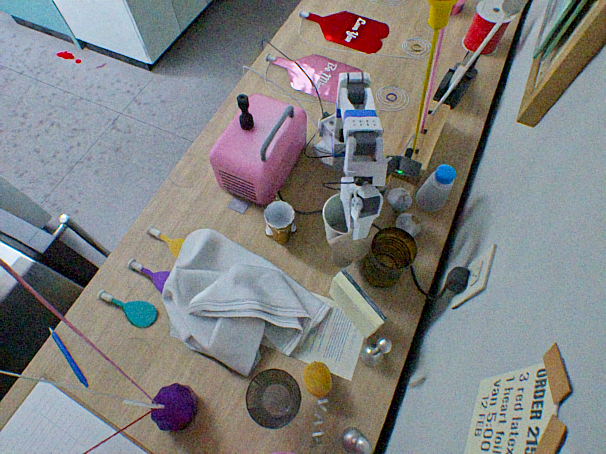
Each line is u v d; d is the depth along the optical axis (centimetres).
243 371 65.4
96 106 217.5
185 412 60.4
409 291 72.6
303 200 82.2
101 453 61.1
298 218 80.2
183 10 224.4
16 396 65.6
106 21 204.3
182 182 84.9
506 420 30.1
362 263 75.4
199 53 235.7
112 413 64.1
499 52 101.9
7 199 145.9
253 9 254.4
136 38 205.0
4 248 82.9
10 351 85.2
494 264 49.3
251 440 61.9
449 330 56.4
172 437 62.3
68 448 61.5
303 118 77.1
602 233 28.6
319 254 76.5
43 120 213.6
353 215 57.9
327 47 104.1
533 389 28.3
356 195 57.1
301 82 97.1
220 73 227.1
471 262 60.2
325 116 82.9
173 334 69.6
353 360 67.2
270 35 241.8
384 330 69.4
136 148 202.8
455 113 92.4
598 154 34.4
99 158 200.4
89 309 72.3
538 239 39.3
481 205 69.4
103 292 72.2
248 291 67.7
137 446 61.4
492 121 94.2
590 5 46.9
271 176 72.0
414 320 70.1
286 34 106.9
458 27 106.9
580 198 34.2
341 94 61.8
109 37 215.4
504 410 31.1
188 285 69.3
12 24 253.4
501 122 82.9
